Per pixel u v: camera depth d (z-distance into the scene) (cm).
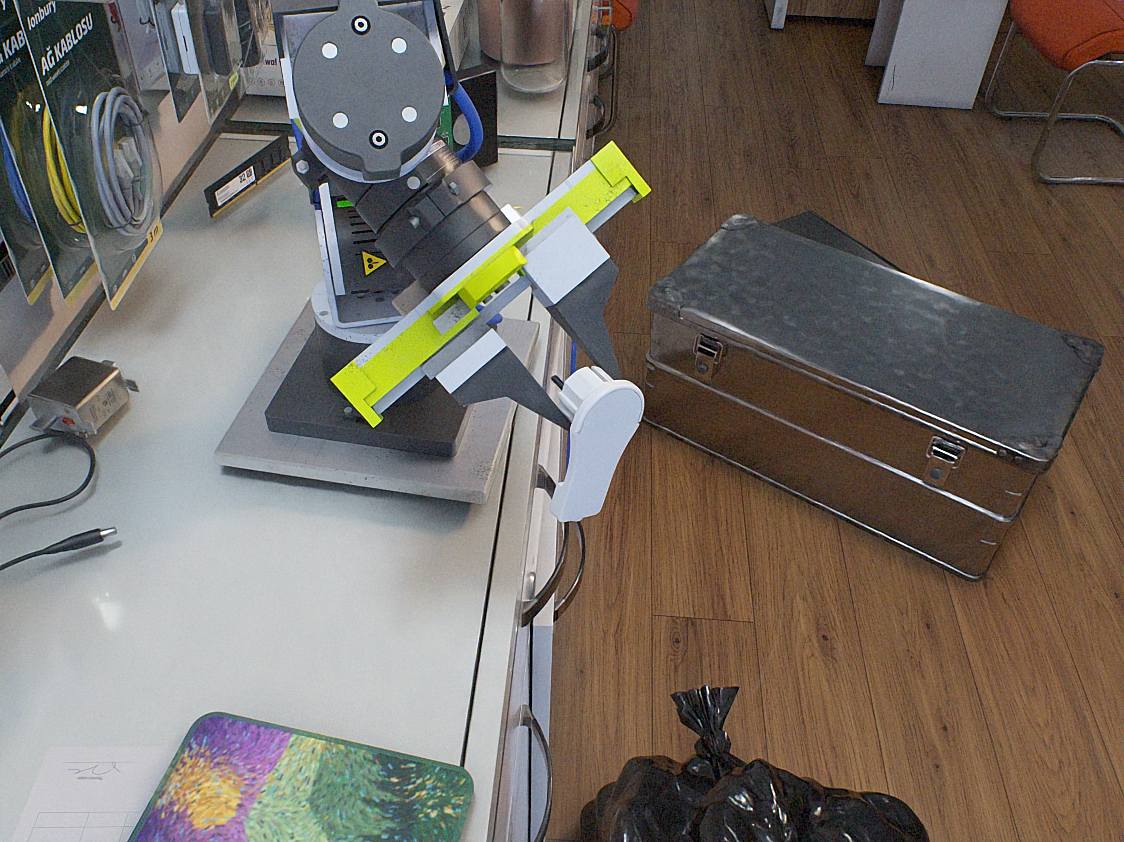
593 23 153.8
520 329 79.4
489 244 46.2
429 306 47.8
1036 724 165.2
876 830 122.4
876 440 182.2
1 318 76.3
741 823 117.2
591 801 143.8
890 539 193.5
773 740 161.8
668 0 413.9
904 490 184.9
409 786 51.7
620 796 127.8
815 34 389.9
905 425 176.3
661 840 116.1
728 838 114.8
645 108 336.5
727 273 201.6
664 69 361.1
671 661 172.6
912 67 333.8
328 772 52.2
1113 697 169.4
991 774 158.3
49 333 83.2
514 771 74.8
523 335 78.8
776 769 128.0
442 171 46.2
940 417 170.3
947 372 179.5
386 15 39.5
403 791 51.5
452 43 114.8
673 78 355.4
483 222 46.7
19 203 70.0
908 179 304.0
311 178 46.4
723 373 196.0
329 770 52.3
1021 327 190.3
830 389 182.0
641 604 181.6
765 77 358.1
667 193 293.9
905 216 287.4
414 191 45.7
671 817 120.2
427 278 47.5
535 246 47.7
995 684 170.8
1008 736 163.4
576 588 94.1
